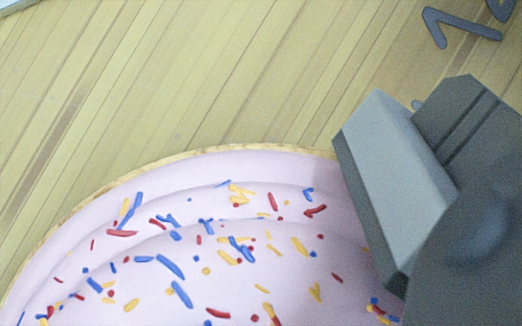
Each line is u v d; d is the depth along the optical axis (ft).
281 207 0.286
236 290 0.254
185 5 0.645
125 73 0.649
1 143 0.668
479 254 0.164
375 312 0.257
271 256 0.259
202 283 0.254
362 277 0.261
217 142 0.621
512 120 0.230
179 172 0.309
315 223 0.283
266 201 0.287
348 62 0.605
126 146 0.639
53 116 0.660
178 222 0.283
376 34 0.603
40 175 0.654
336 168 0.312
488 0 0.582
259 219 0.275
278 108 0.613
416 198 0.216
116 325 0.252
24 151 0.662
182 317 0.252
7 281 0.648
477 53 0.582
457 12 0.590
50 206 0.648
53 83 0.664
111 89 0.650
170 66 0.640
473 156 0.237
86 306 0.257
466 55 0.584
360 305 0.257
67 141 0.653
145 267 0.257
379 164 0.251
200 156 0.317
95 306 0.256
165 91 0.638
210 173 0.307
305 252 0.260
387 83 0.595
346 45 0.608
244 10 0.632
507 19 0.577
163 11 0.649
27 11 0.682
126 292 0.255
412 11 0.599
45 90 0.665
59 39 0.670
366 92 0.598
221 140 0.620
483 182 0.183
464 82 0.274
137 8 0.656
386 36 0.601
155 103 0.639
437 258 0.169
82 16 0.667
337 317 0.255
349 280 0.259
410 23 0.598
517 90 0.571
